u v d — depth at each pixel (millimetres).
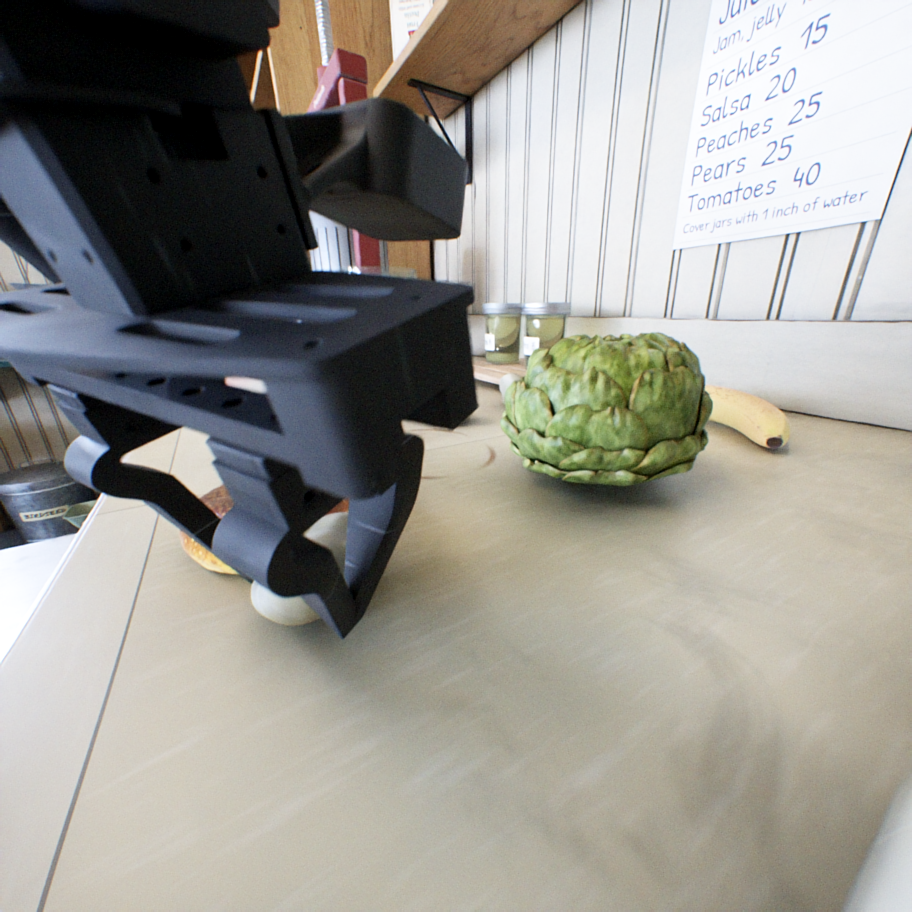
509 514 240
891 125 382
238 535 87
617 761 110
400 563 194
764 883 89
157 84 81
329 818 98
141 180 80
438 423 83
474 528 225
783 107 442
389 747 113
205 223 90
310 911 84
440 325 71
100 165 75
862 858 93
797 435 384
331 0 882
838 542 211
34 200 78
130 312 84
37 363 70
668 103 539
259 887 88
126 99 72
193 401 83
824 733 118
